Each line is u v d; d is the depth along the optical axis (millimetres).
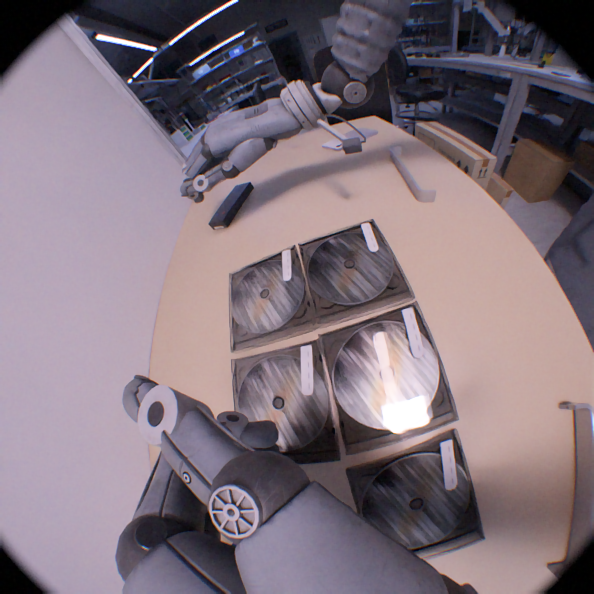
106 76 183
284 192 390
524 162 604
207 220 469
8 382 88
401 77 820
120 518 143
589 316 137
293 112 198
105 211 274
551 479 64
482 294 177
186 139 1150
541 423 94
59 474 104
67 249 197
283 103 198
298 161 439
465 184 238
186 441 59
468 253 201
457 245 211
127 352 296
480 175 620
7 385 86
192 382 281
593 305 128
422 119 1174
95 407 200
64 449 127
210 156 239
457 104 1062
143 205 382
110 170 274
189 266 408
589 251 127
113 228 296
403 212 263
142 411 68
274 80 2169
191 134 1225
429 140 797
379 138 379
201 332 313
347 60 120
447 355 174
